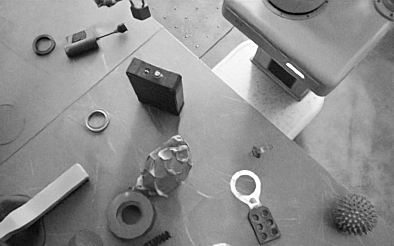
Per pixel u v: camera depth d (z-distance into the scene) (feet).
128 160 2.069
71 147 2.093
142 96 2.050
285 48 2.206
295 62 2.218
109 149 2.090
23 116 2.153
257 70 4.626
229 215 1.973
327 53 2.164
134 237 1.812
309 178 2.040
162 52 2.294
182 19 5.802
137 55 2.286
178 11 5.849
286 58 2.253
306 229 1.952
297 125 4.392
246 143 2.103
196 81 2.230
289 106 4.469
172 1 5.909
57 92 2.203
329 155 5.096
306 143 5.151
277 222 1.963
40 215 1.856
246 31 2.388
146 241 1.930
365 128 5.224
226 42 5.672
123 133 2.121
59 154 2.080
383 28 2.225
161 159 1.792
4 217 1.965
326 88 2.177
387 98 5.376
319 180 2.036
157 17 5.812
